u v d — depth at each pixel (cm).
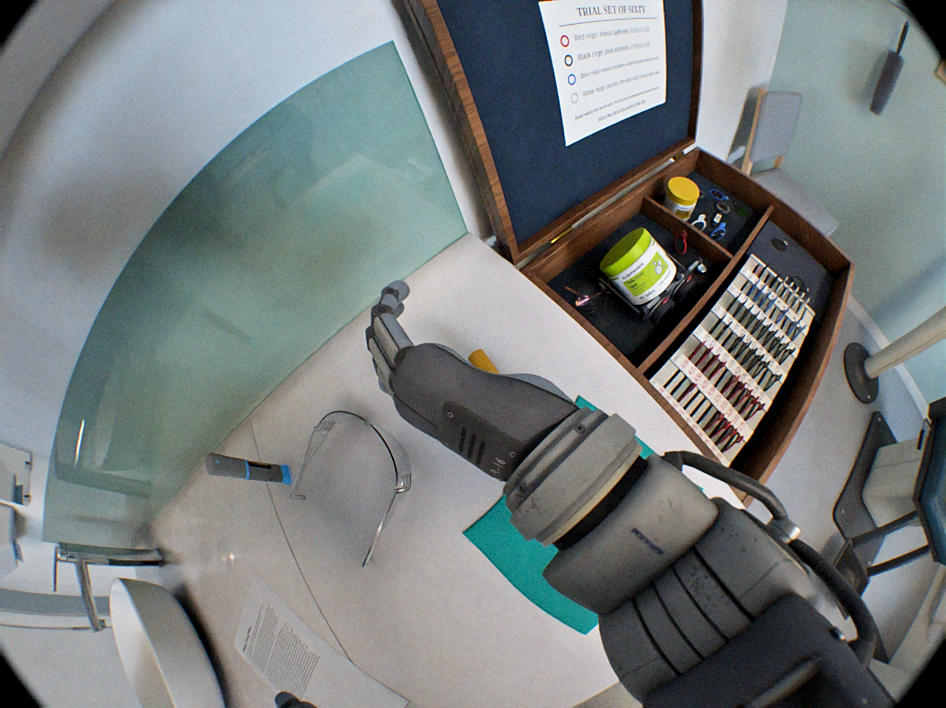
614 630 6.8
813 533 56.5
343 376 39.6
